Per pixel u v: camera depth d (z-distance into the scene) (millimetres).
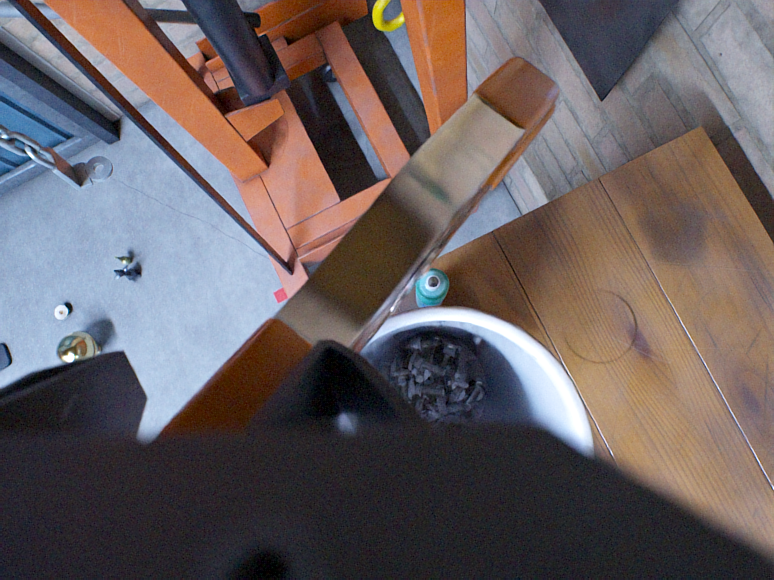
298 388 70
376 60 1413
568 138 874
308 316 103
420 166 111
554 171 997
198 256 1395
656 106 613
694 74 528
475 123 120
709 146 472
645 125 654
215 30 723
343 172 1386
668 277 462
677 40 527
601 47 585
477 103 123
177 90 804
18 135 458
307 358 81
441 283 347
